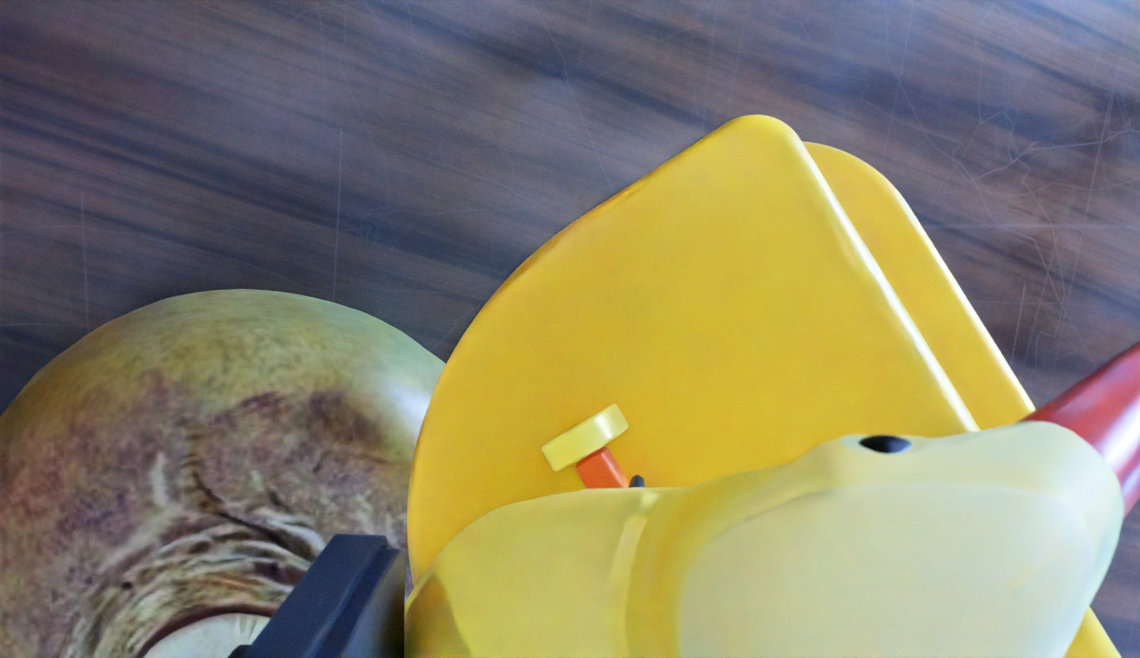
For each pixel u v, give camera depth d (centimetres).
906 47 26.9
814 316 12.0
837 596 5.8
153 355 17.0
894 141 27.4
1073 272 29.4
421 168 25.2
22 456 16.5
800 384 12.0
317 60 24.2
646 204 12.4
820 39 26.4
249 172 24.5
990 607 5.6
